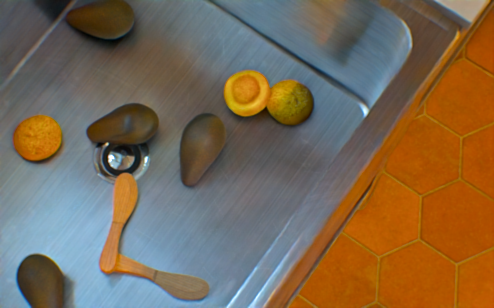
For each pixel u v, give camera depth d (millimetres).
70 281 1539
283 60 1648
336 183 1271
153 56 1651
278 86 1603
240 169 1592
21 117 1620
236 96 1593
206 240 1558
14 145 1586
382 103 1303
